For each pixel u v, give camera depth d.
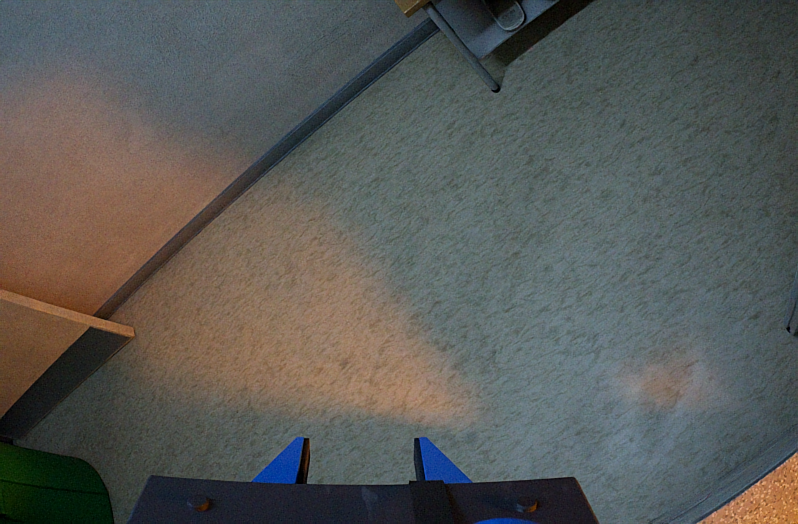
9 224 1.824
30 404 2.389
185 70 1.696
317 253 1.941
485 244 1.661
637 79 1.557
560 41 1.705
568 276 1.523
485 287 1.629
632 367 1.383
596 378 1.420
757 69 1.384
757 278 1.280
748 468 0.751
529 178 1.646
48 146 1.674
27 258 1.981
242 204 2.172
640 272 1.432
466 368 1.594
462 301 1.651
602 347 1.433
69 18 1.390
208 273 2.170
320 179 2.017
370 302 1.795
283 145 2.083
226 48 1.696
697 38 1.492
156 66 1.641
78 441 2.347
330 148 2.031
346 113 2.038
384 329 1.748
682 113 1.471
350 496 0.176
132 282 2.316
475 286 1.644
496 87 1.750
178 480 0.178
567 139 1.619
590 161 1.570
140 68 1.622
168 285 2.268
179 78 1.709
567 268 1.529
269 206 2.101
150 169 1.933
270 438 1.846
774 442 0.950
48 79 1.501
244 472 1.863
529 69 1.733
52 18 1.362
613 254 1.478
